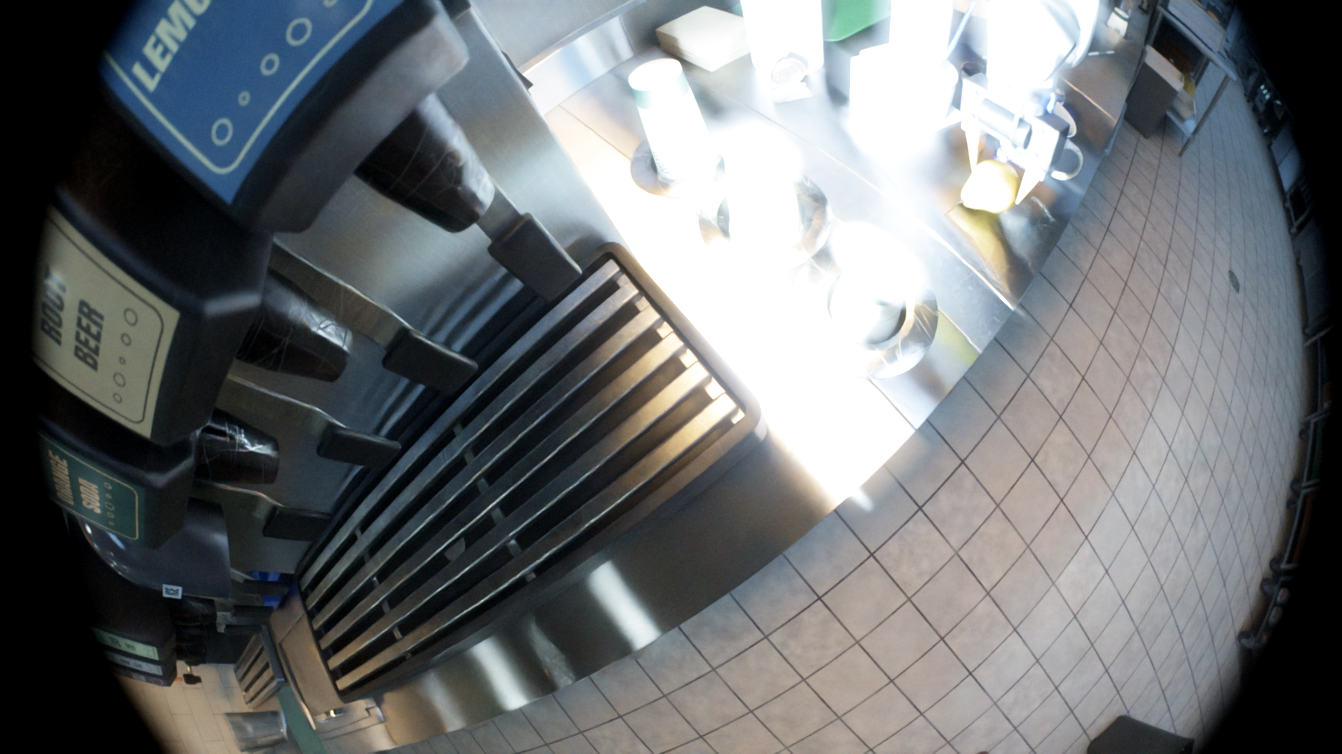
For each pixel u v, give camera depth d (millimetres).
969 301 362
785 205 400
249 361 88
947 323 362
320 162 58
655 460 306
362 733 331
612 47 623
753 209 399
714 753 905
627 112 591
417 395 365
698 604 335
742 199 394
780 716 918
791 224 430
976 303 359
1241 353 586
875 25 553
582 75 638
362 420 329
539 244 201
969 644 838
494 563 373
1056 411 995
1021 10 168
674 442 307
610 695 1060
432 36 55
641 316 351
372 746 319
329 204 186
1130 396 886
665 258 470
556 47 577
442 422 372
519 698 330
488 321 367
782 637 1024
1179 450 711
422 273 280
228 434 100
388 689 330
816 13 436
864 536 1074
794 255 428
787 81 506
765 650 1020
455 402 375
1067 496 889
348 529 364
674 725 976
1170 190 979
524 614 348
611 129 584
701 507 368
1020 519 930
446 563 386
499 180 270
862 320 358
